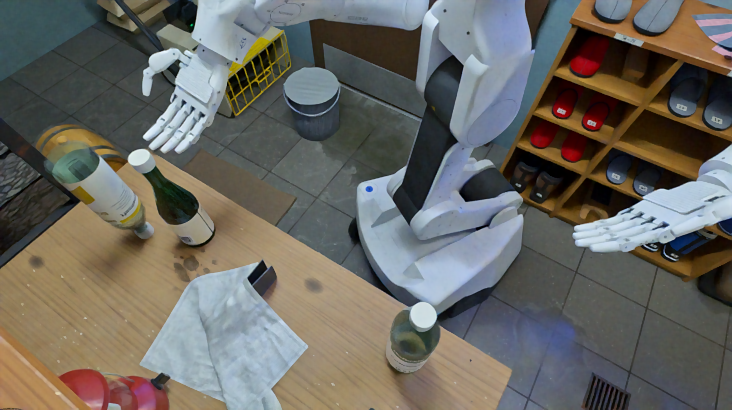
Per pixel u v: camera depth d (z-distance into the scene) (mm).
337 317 742
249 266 794
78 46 2478
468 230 1462
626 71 1252
